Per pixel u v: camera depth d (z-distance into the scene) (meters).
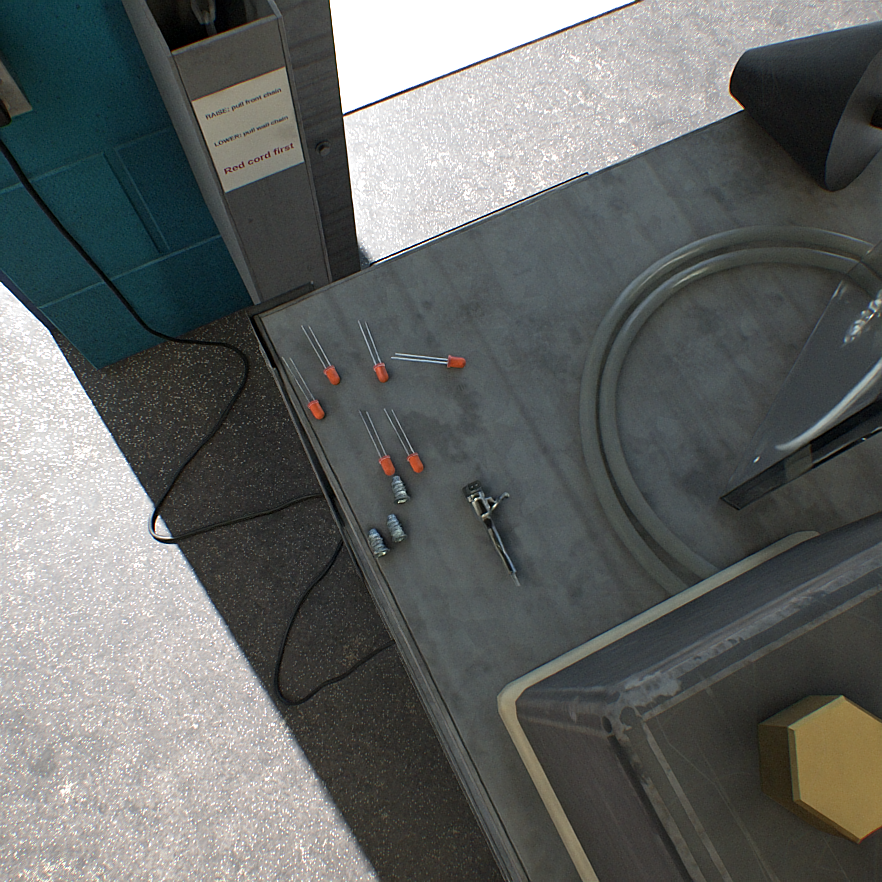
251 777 1.092
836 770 0.142
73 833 1.066
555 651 0.327
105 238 1.010
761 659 0.163
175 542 1.194
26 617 1.156
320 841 1.068
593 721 0.172
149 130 0.890
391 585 0.335
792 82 0.369
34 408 1.259
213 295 1.238
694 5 1.546
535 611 0.332
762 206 0.398
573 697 0.200
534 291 0.381
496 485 0.350
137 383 1.275
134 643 1.146
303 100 0.808
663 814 0.155
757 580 0.246
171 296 1.188
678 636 0.202
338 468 0.351
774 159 0.407
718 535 0.344
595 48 1.508
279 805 1.081
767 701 0.160
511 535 0.343
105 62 0.785
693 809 0.153
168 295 1.183
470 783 0.642
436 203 1.392
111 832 1.068
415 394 0.363
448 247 0.388
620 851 0.207
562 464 0.353
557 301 0.379
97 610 1.161
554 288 0.381
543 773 0.291
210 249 1.130
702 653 0.166
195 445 1.244
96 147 0.877
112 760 1.096
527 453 0.355
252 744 1.106
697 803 0.154
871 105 0.361
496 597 0.334
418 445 0.355
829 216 0.397
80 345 1.193
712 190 0.401
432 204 1.392
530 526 0.344
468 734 0.317
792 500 0.350
